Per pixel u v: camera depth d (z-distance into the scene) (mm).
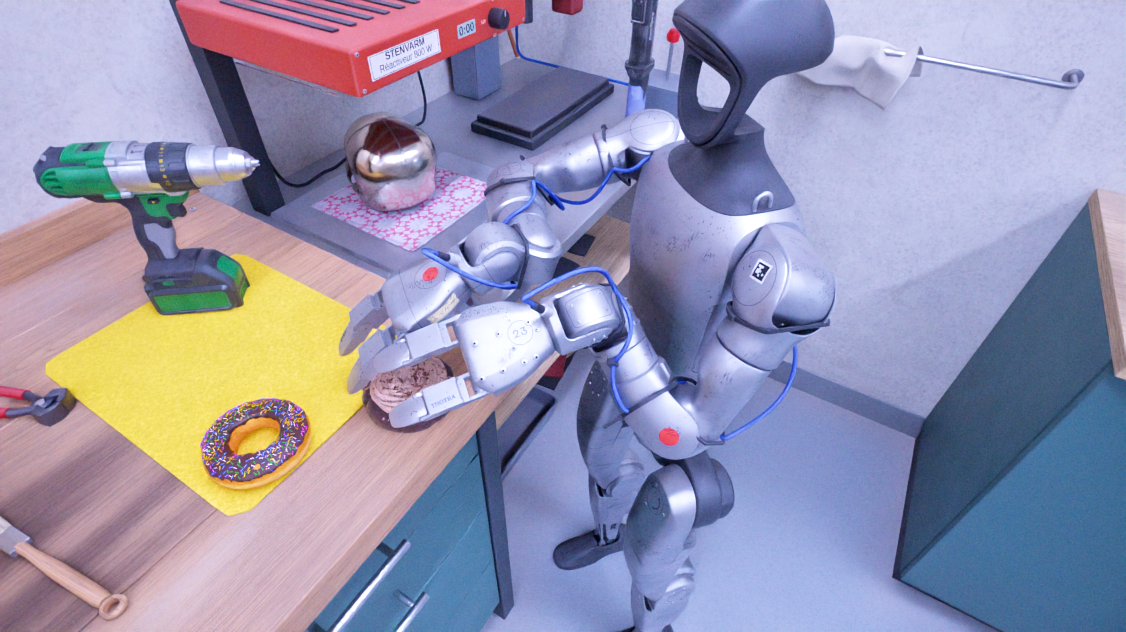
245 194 1084
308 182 1114
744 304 536
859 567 1432
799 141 1402
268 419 614
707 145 552
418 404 548
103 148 623
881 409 1725
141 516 558
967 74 1153
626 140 705
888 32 1182
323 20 746
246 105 928
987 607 1235
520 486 1574
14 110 755
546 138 1271
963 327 1456
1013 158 1195
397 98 1327
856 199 1411
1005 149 1193
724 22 468
